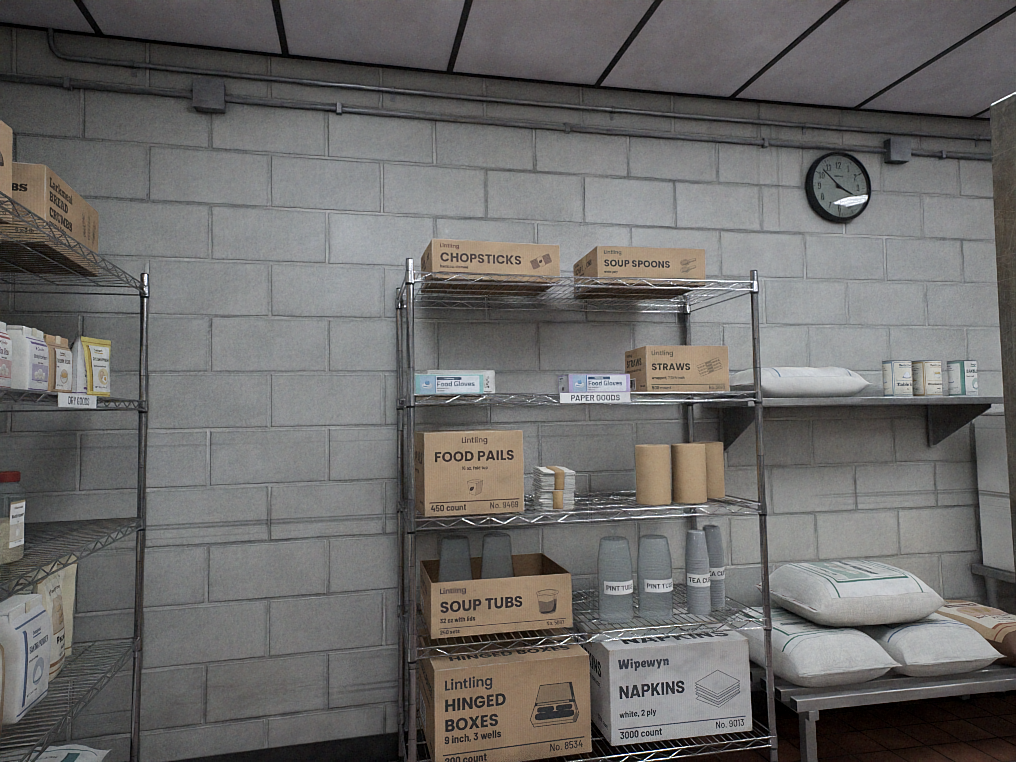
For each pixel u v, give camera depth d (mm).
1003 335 685
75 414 2417
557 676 2230
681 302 2950
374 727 2575
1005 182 683
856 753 2604
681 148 2991
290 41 2540
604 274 2414
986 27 2545
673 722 2327
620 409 2861
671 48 2624
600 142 2910
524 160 2831
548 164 2853
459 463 2195
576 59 2689
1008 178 680
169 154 2533
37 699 1753
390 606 2612
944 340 3231
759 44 2613
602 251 2417
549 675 2224
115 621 2408
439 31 2480
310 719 2528
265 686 2501
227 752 2462
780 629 2539
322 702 2540
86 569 2398
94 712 2380
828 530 3042
